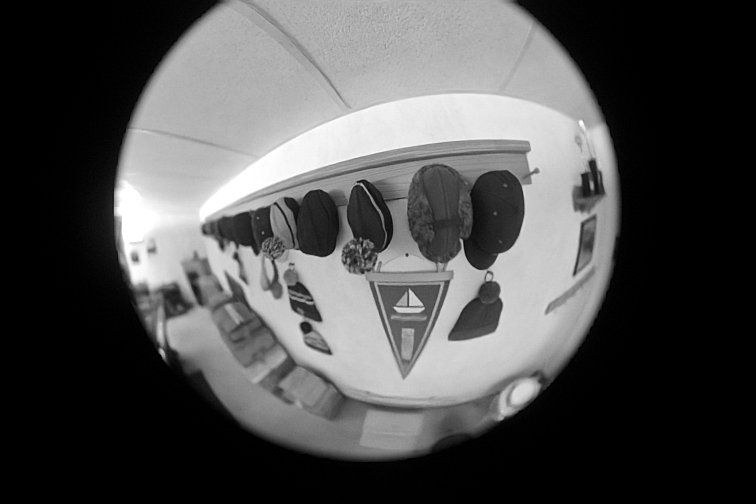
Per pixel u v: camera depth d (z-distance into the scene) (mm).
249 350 408
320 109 392
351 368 465
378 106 404
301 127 471
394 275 376
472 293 310
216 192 974
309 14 69
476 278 310
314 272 499
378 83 306
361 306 434
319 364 554
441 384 287
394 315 376
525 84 134
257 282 691
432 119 349
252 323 597
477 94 285
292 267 544
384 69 253
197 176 505
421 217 243
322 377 572
